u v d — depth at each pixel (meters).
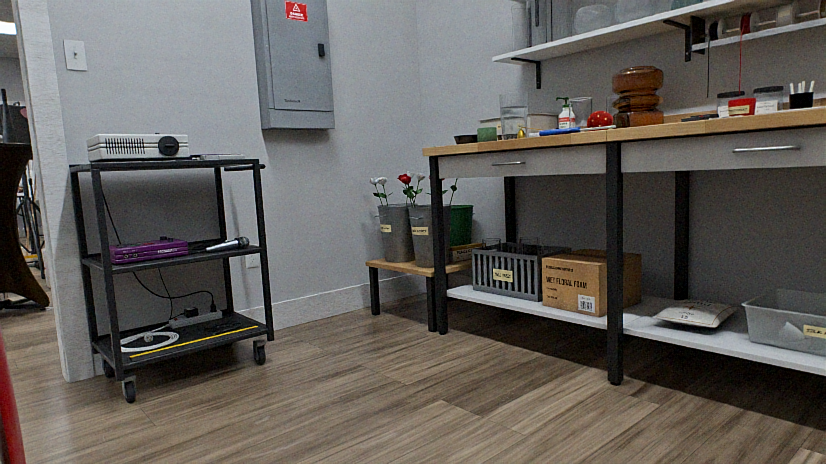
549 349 2.234
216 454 1.520
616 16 2.282
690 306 1.827
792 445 1.417
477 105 2.933
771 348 1.577
